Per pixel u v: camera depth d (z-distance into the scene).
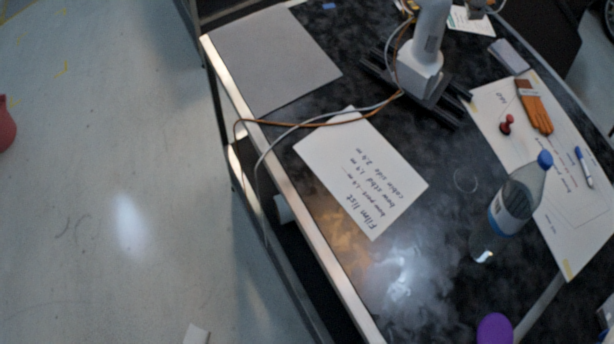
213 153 1.980
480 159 0.959
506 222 0.668
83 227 1.726
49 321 1.445
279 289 1.610
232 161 1.561
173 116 2.115
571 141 1.000
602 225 0.839
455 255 0.817
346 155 0.958
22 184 1.848
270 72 1.107
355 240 0.839
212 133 2.050
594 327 0.689
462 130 1.010
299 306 1.390
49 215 1.750
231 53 1.153
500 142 0.988
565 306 0.730
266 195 1.480
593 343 0.668
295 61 1.133
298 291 1.283
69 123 2.098
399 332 0.729
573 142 0.999
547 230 0.839
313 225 0.858
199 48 2.202
